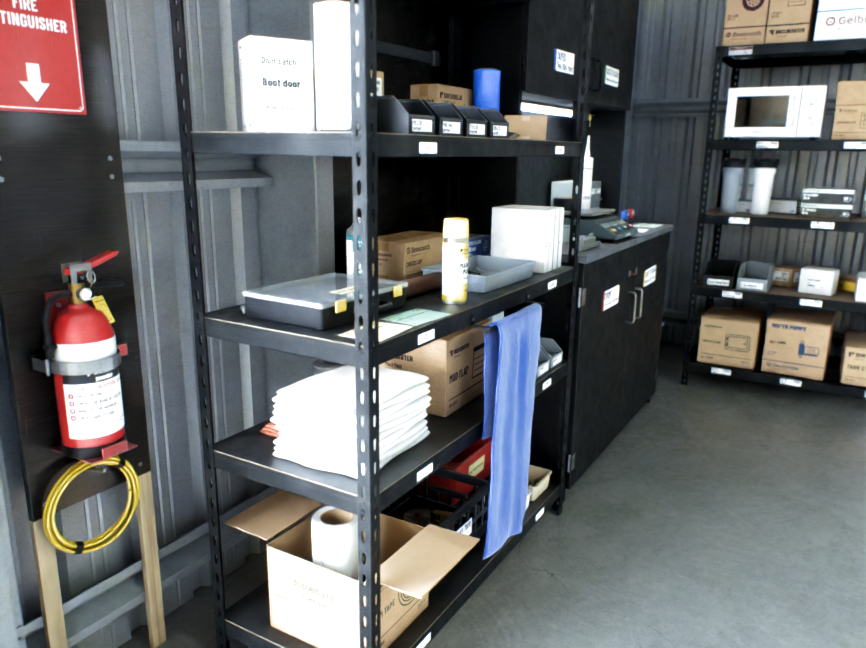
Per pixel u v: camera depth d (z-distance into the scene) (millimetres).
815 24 3642
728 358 3936
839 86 3370
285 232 2050
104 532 1662
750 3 3531
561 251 2357
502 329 1767
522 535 2282
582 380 2605
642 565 2276
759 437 3317
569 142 2165
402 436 1664
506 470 1919
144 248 1775
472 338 1991
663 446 3199
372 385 1407
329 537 1658
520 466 1979
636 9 3362
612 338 2878
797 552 2366
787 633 1967
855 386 4069
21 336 1451
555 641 1919
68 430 1472
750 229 4553
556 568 2253
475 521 2139
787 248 4446
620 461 3037
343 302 1524
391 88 2345
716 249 4661
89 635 1794
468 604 2068
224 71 1944
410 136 1406
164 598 1989
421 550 1685
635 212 4881
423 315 1647
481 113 1744
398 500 2425
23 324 1451
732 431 3383
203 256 1943
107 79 1536
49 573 1579
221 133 1463
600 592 2134
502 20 2411
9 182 1390
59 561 1709
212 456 1692
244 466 1643
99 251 1575
